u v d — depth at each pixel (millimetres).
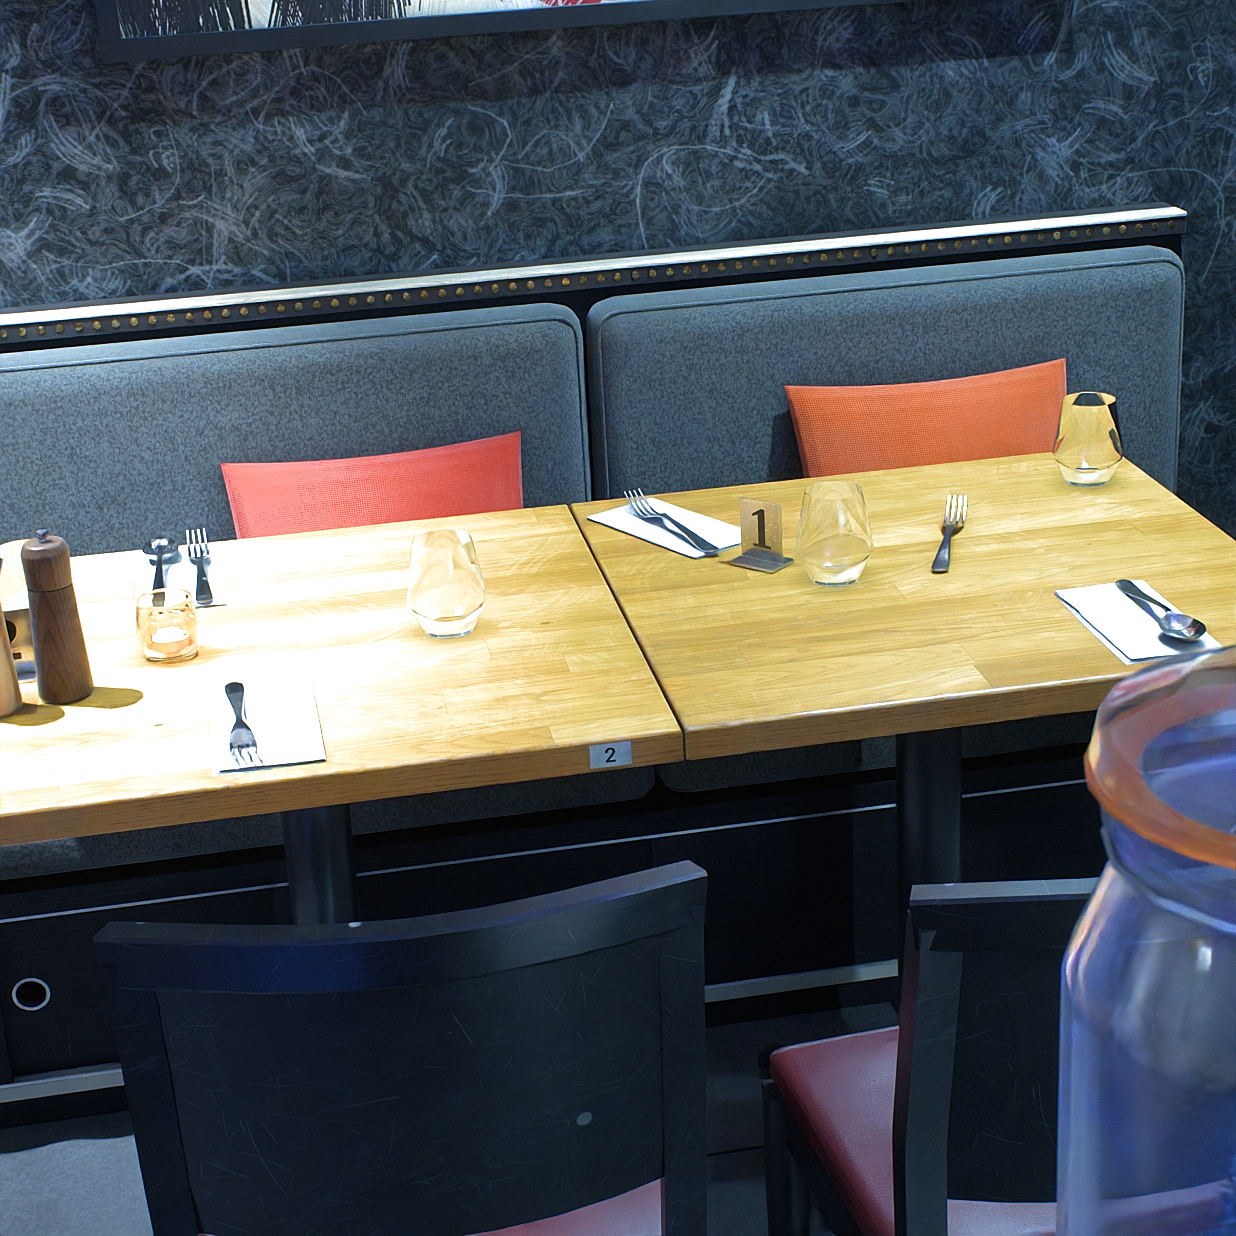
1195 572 2448
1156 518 2615
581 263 3073
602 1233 1892
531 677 2275
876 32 3098
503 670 2296
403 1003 1633
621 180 3108
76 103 2947
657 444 3070
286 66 2976
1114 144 3214
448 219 3085
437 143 3046
